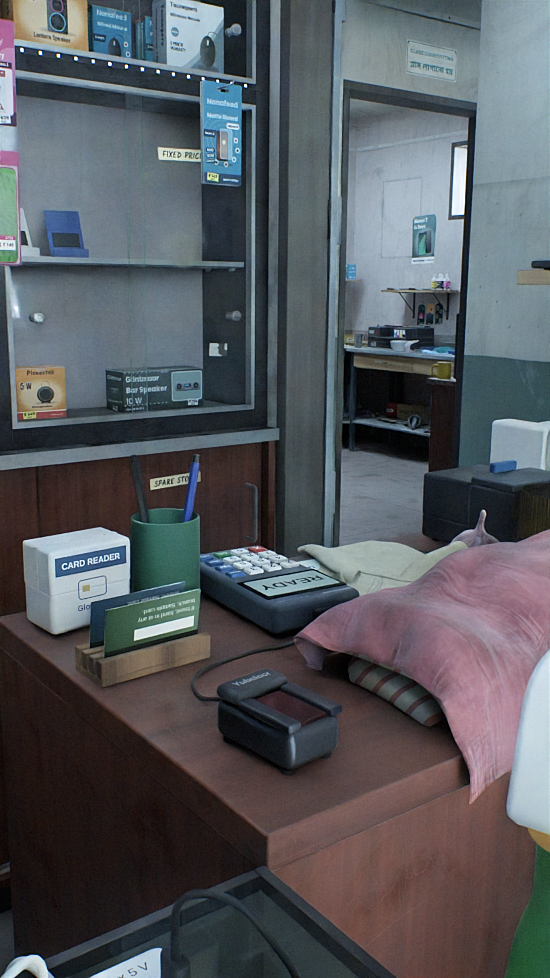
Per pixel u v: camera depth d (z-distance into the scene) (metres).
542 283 1.167
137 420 1.864
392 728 0.646
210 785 0.571
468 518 1.074
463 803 0.626
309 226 1.950
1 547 1.752
